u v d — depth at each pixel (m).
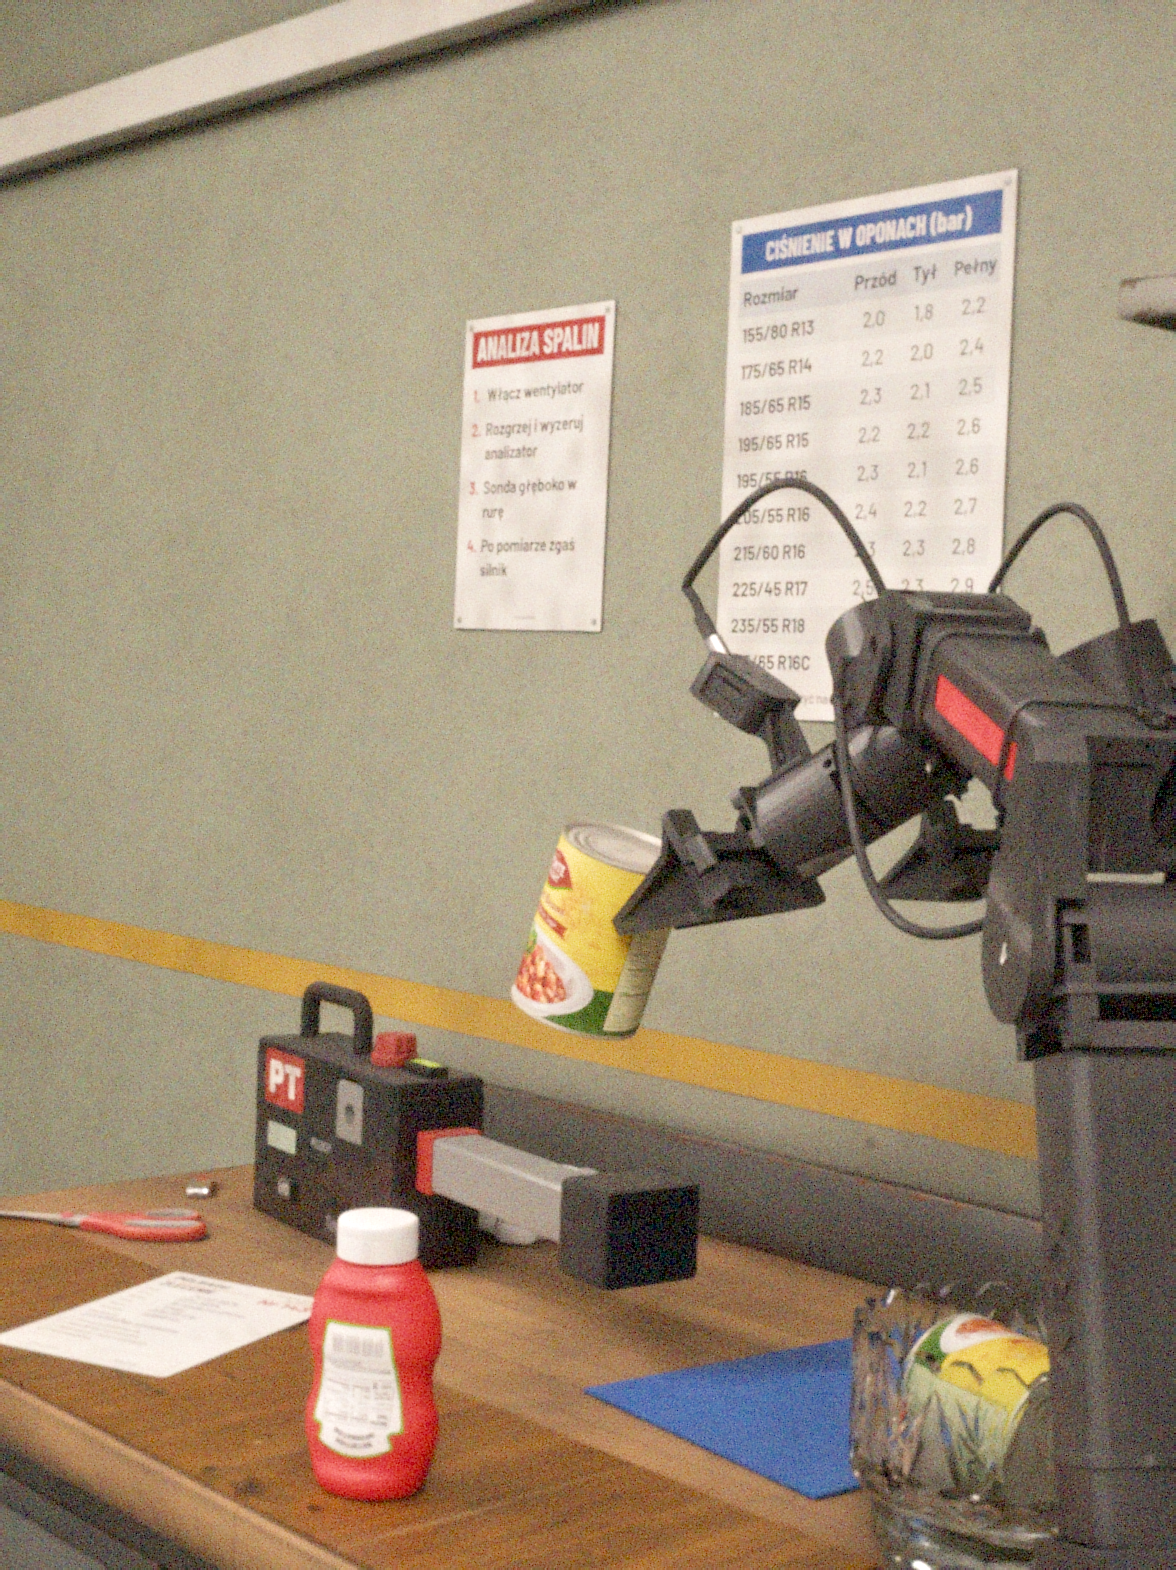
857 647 1.178
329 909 2.330
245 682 2.446
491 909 2.135
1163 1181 0.855
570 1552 1.175
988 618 1.064
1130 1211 0.850
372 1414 1.233
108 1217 1.826
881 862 1.777
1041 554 1.664
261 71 2.353
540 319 2.080
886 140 1.775
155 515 2.585
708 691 1.197
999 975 0.896
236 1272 1.713
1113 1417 0.831
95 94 2.606
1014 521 1.682
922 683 1.050
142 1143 2.603
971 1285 1.681
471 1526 1.206
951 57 1.727
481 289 2.148
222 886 2.479
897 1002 1.765
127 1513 1.313
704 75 1.926
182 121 2.518
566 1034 2.054
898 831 1.764
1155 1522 0.824
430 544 2.206
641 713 1.982
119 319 2.645
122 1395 1.402
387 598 2.257
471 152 2.160
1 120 2.776
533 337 2.087
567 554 2.051
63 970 2.740
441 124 2.194
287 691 2.387
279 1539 1.196
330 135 2.331
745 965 1.887
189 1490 1.262
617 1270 1.488
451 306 2.182
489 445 2.134
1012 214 1.680
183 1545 1.267
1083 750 0.870
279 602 2.399
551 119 2.073
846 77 1.806
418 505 2.220
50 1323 1.547
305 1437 1.337
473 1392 1.444
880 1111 1.776
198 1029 2.515
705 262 1.924
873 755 1.141
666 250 1.960
